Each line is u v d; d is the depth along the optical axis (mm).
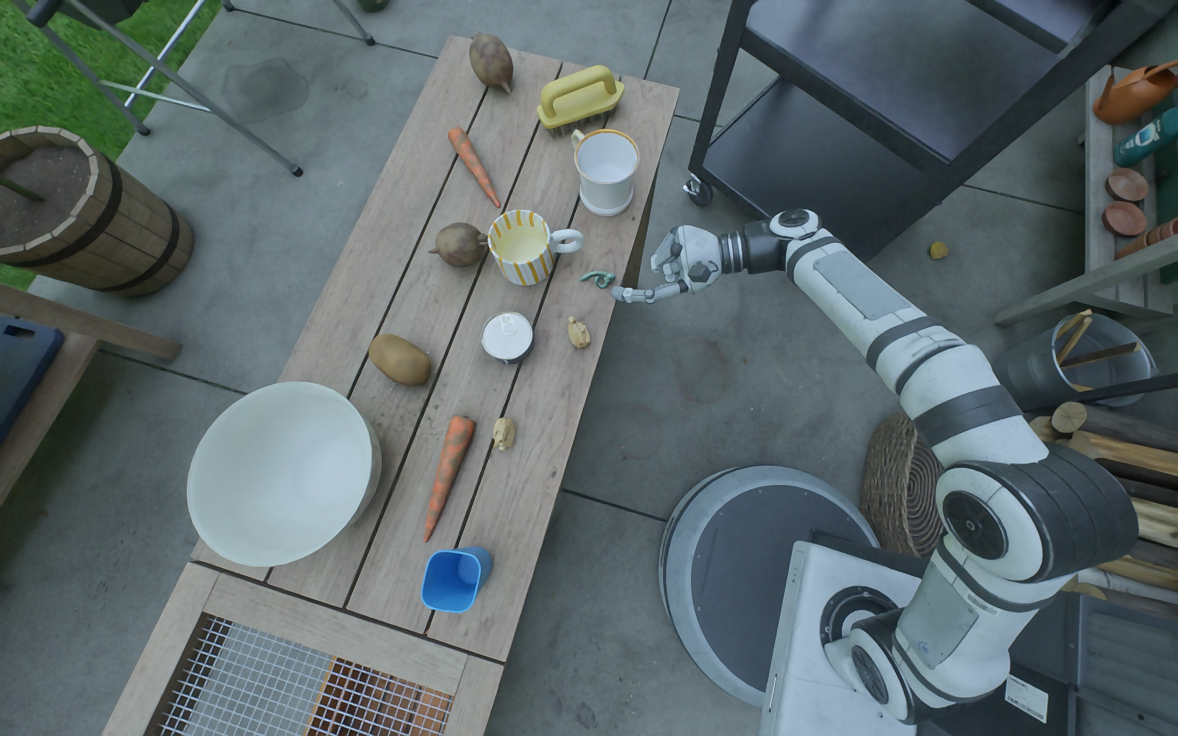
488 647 576
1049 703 508
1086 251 1359
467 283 711
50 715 1244
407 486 628
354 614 591
